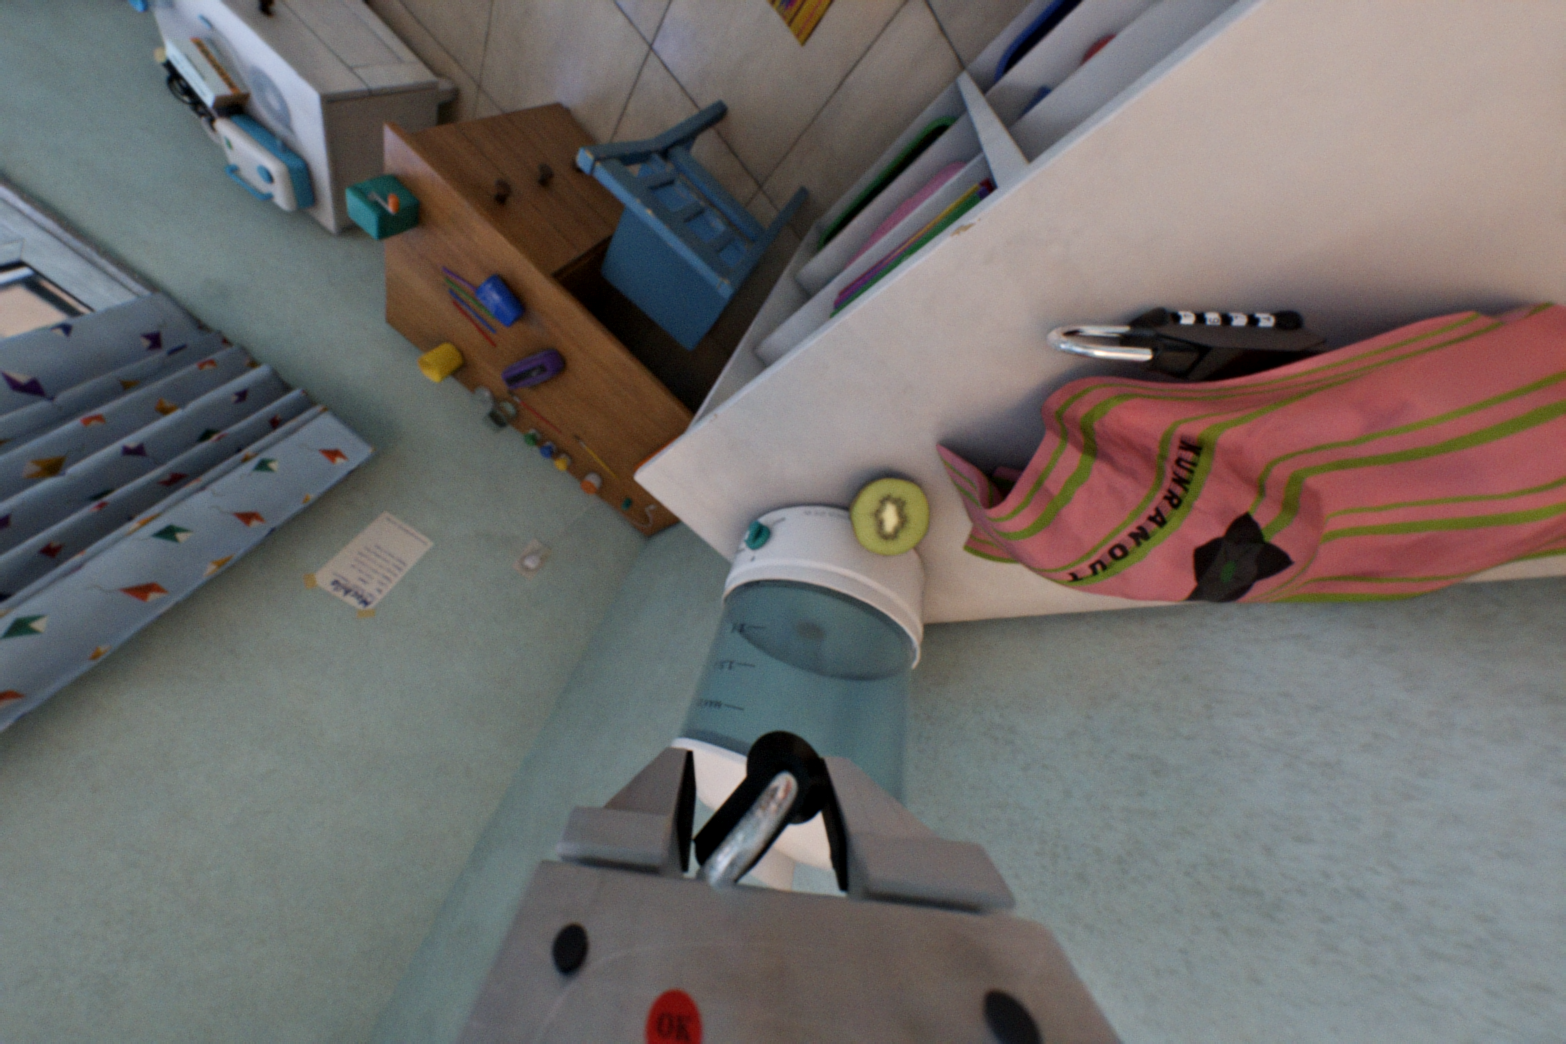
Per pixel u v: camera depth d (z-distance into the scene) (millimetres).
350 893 765
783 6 812
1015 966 60
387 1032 687
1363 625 230
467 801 907
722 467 369
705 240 865
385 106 992
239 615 798
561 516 1262
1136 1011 207
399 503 1020
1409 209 138
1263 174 145
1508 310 144
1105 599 302
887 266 449
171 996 626
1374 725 208
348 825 791
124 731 679
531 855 704
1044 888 255
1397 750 200
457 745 929
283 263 1044
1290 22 124
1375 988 171
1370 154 134
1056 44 506
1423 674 207
